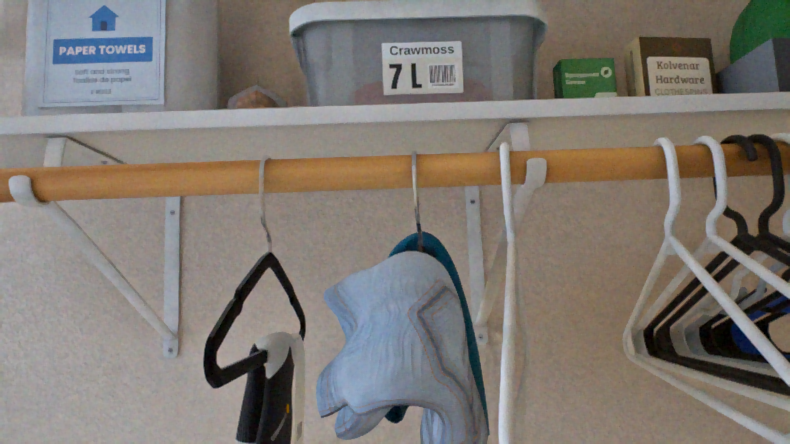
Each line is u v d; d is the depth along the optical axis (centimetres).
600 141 61.4
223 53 83.0
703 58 72.1
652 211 81.1
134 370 76.4
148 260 78.5
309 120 50.9
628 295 79.4
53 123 50.4
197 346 77.1
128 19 65.1
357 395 32.9
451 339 36.3
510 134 55.8
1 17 83.0
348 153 62.2
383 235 79.8
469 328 49.7
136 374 76.4
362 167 46.9
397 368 32.8
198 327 77.4
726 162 47.8
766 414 77.6
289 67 82.9
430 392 32.4
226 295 78.1
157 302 77.8
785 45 63.4
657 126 56.2
